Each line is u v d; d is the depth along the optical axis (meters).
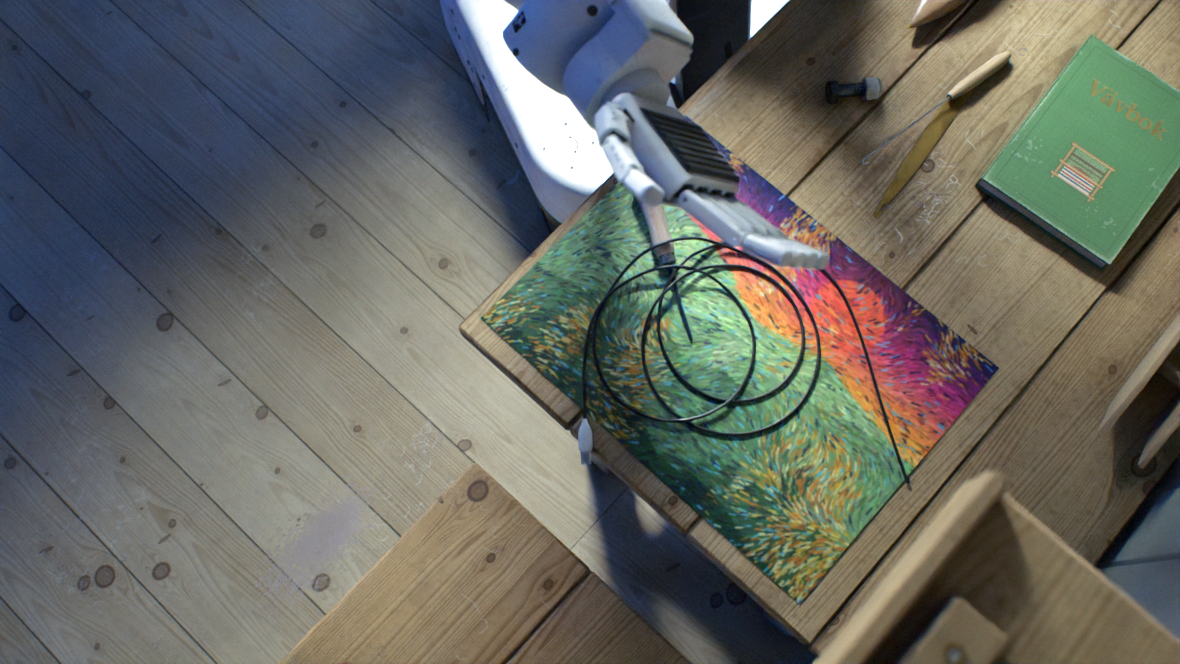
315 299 1.720
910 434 0.907
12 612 1.577
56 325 1.705
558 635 0.879
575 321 0.934
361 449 1.650
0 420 1.660
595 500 1.630
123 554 1.602
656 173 0.645
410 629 0.880
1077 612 0.401
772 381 0.920
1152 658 0.396
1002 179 0.956
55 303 1.716
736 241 0.619
